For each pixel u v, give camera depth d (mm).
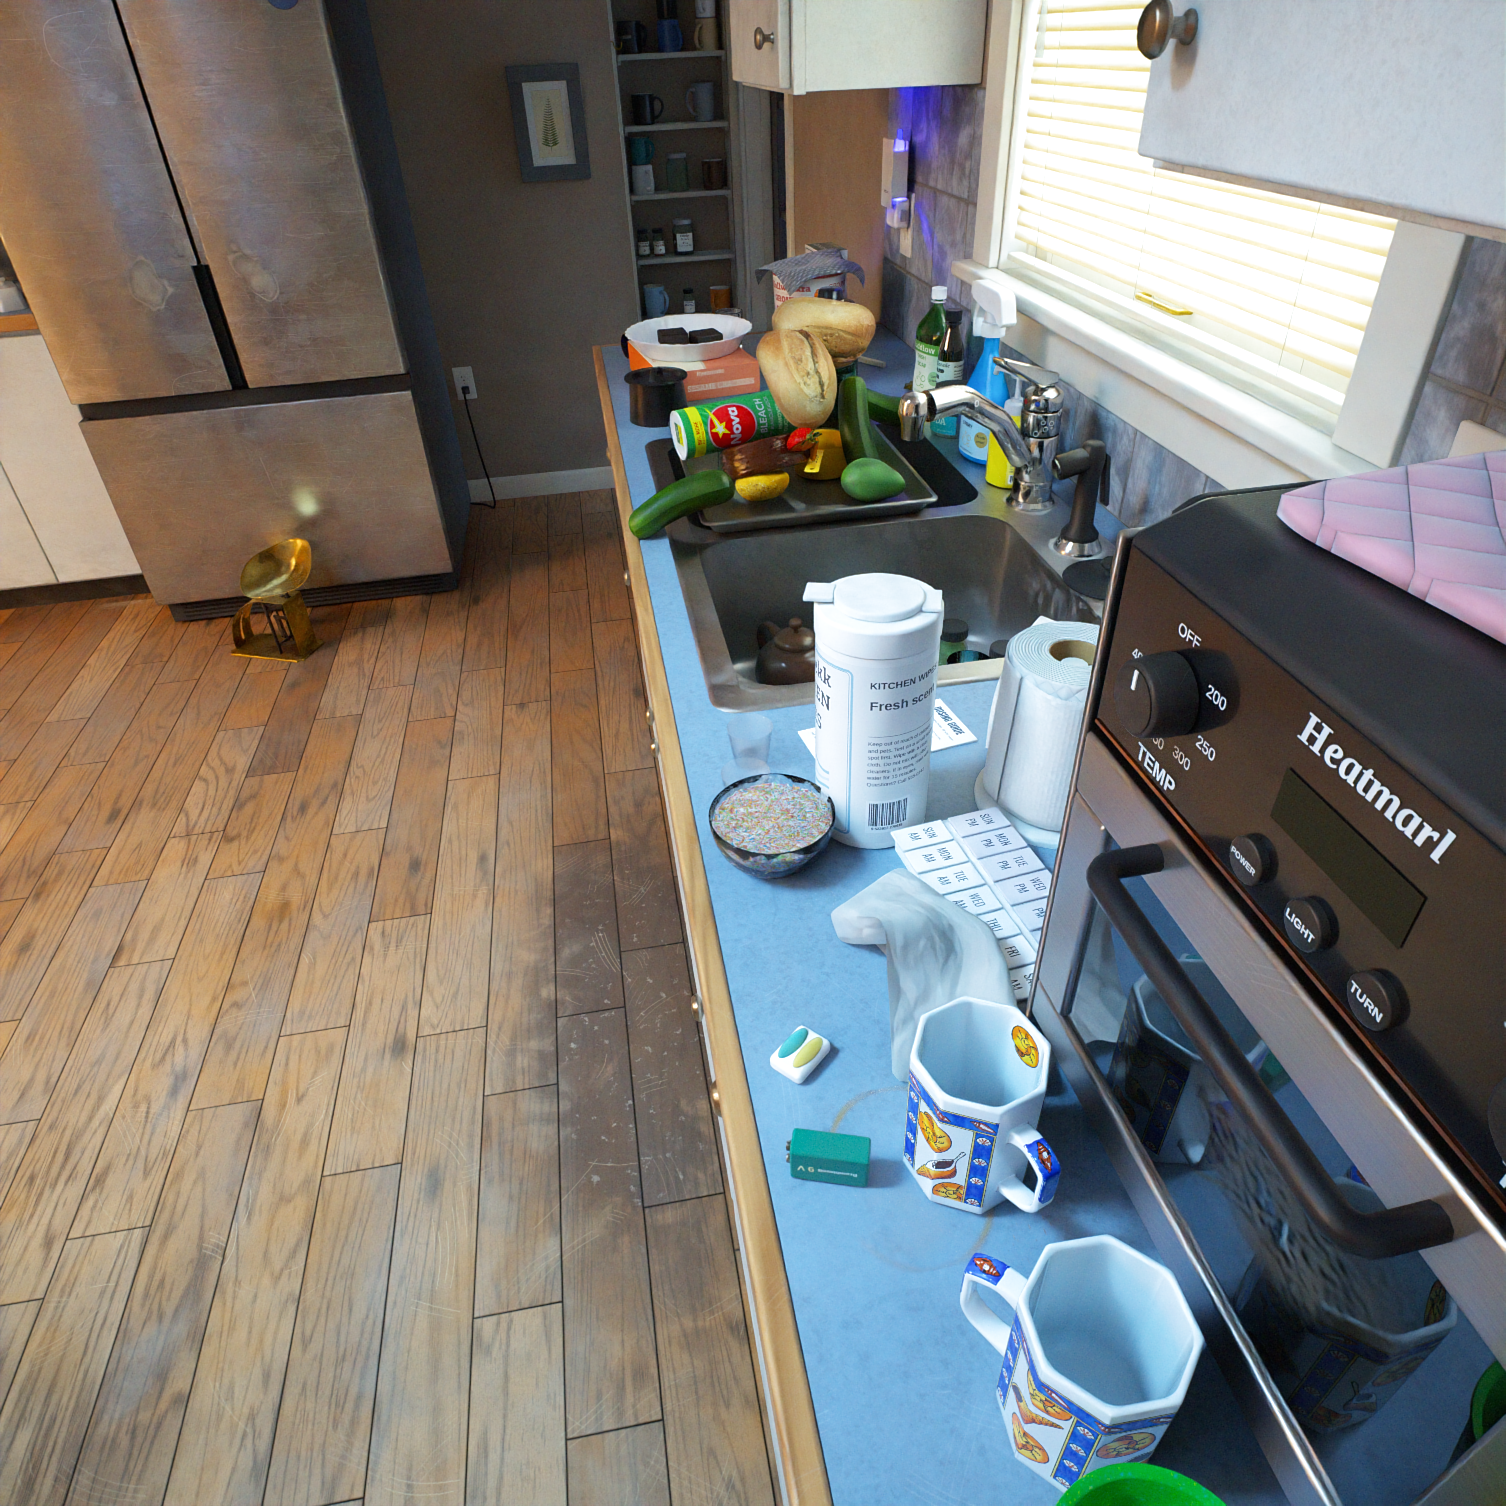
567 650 2906
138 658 2966
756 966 705
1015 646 767
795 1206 560
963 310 1724
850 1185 569
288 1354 1359
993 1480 449
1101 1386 474
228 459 2822
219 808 2358
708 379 1776
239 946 1991
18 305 2746
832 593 714
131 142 2358
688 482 1274
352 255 2583
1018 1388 434
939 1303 514
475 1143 1616
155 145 2372
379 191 2719
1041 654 756
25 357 2774
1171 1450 456
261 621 3128
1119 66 1193
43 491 2990
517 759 2475
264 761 2509
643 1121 1638
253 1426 1287
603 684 2746
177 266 2526
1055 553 1220
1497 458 413
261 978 1920
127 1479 1240
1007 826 786
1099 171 1274
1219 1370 483
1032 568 1245
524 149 3208
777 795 804
